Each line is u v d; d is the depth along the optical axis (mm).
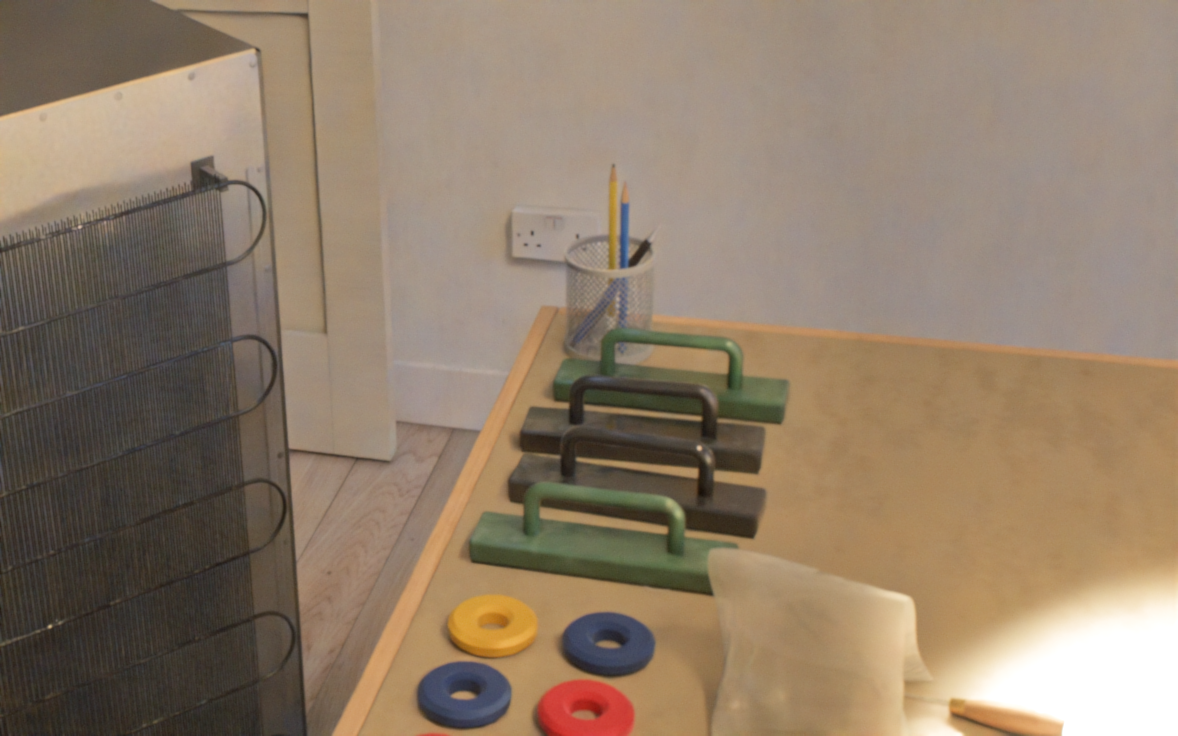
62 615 2018
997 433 1569
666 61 3016
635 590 1438
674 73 3019
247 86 1881
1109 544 1412
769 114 2982
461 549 1516
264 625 2147
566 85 3105
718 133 3031
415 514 3228
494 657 1387
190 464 1963
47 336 1885
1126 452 1519
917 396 1637
